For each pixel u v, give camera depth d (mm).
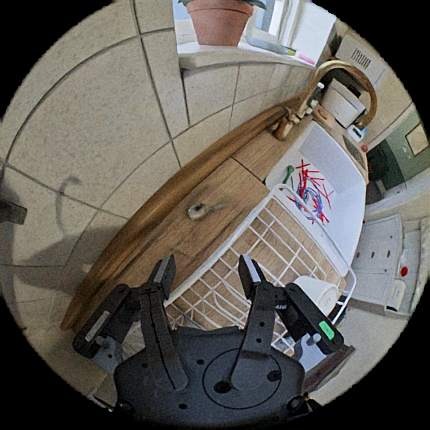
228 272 258
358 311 493
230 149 298
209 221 286
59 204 76
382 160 917
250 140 350
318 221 163
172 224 282
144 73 64
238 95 186
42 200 51
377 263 507
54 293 89
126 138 111
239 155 333
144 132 125
